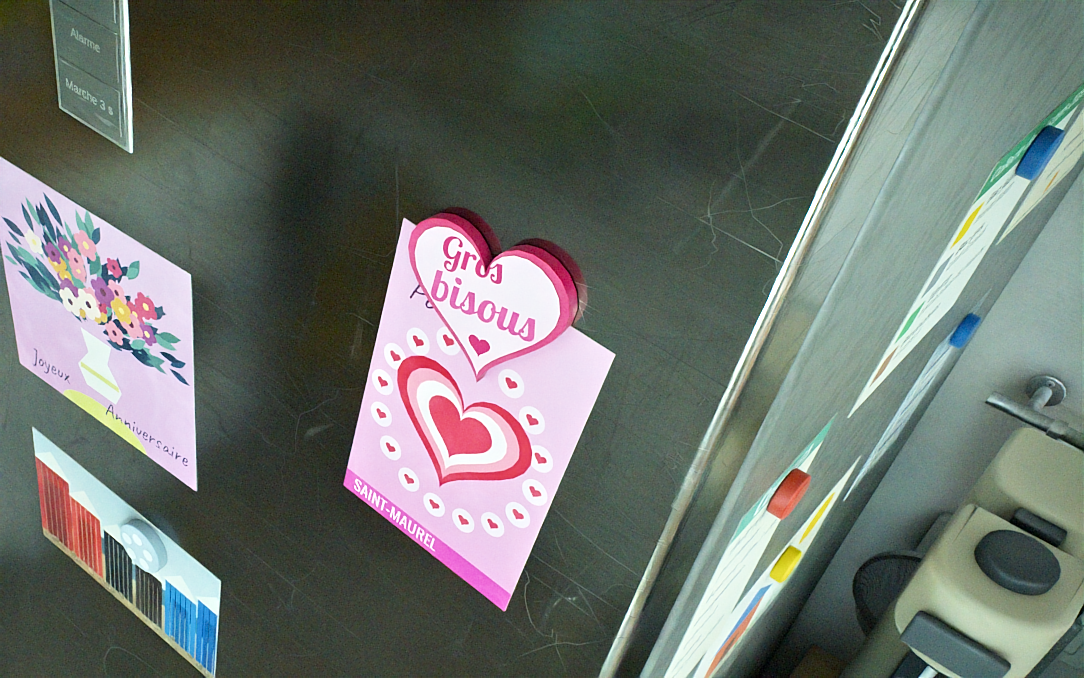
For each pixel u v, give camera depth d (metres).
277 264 0.479
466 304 0.410
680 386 0.372
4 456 0.768
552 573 0.458
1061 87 0.534
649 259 0.357
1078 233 0.916
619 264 0.365
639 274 0.362
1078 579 0.795
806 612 1.265
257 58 0.429
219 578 0.649
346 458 0.513
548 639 0.480
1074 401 0.978
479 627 0.508
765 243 0.329
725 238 0.337
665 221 0.347
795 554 0.734
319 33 0.403
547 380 0.409
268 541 0.594
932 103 0.352
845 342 0.466
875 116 0.298
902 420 0.892
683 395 0.373
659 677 0.591
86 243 0.570
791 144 0.311
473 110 0.374
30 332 0.656
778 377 0.397
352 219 0.436
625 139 0.343
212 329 0.534
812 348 0.418
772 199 0.322
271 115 0.439
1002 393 1.012
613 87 0.337
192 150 0.481
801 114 0.306
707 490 0.410
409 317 0.441
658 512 0.405
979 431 1.041
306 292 0.476
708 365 0.362
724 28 0.308
